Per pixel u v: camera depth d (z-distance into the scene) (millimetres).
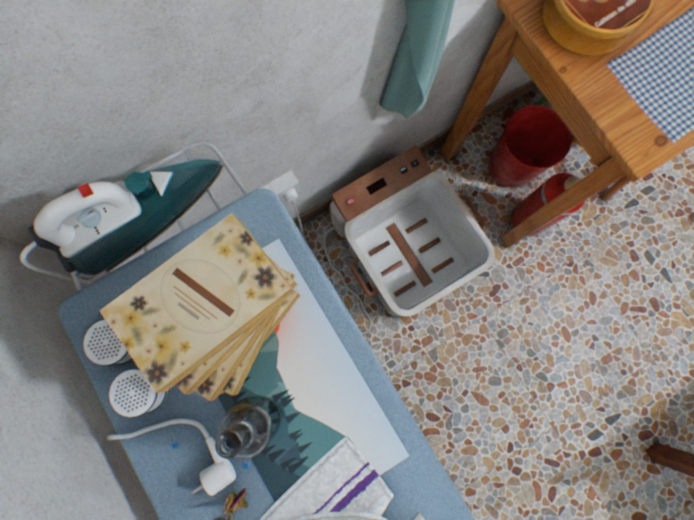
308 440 670
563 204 1181
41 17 489
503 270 1609
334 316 704
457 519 653
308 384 684
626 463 1494
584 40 890
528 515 1466
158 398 652
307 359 691
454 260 1578
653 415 1521
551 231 1634
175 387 685
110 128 694
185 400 682
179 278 508
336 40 810
